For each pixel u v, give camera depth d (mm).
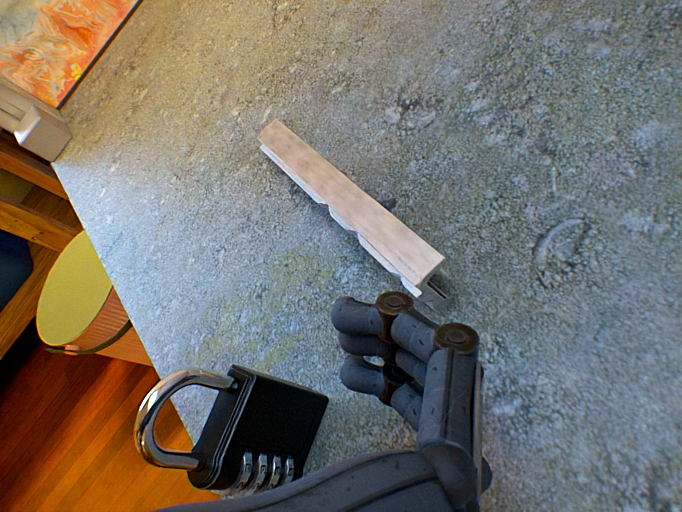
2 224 1292
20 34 524
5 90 507
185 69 449
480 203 233
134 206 402
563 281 199
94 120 514
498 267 216
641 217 193
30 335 1931
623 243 192
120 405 1480
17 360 1909
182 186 376
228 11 449
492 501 182
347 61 328
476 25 279
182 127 411
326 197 248
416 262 205
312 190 256
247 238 312
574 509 168
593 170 210
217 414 196
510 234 219
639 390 171
